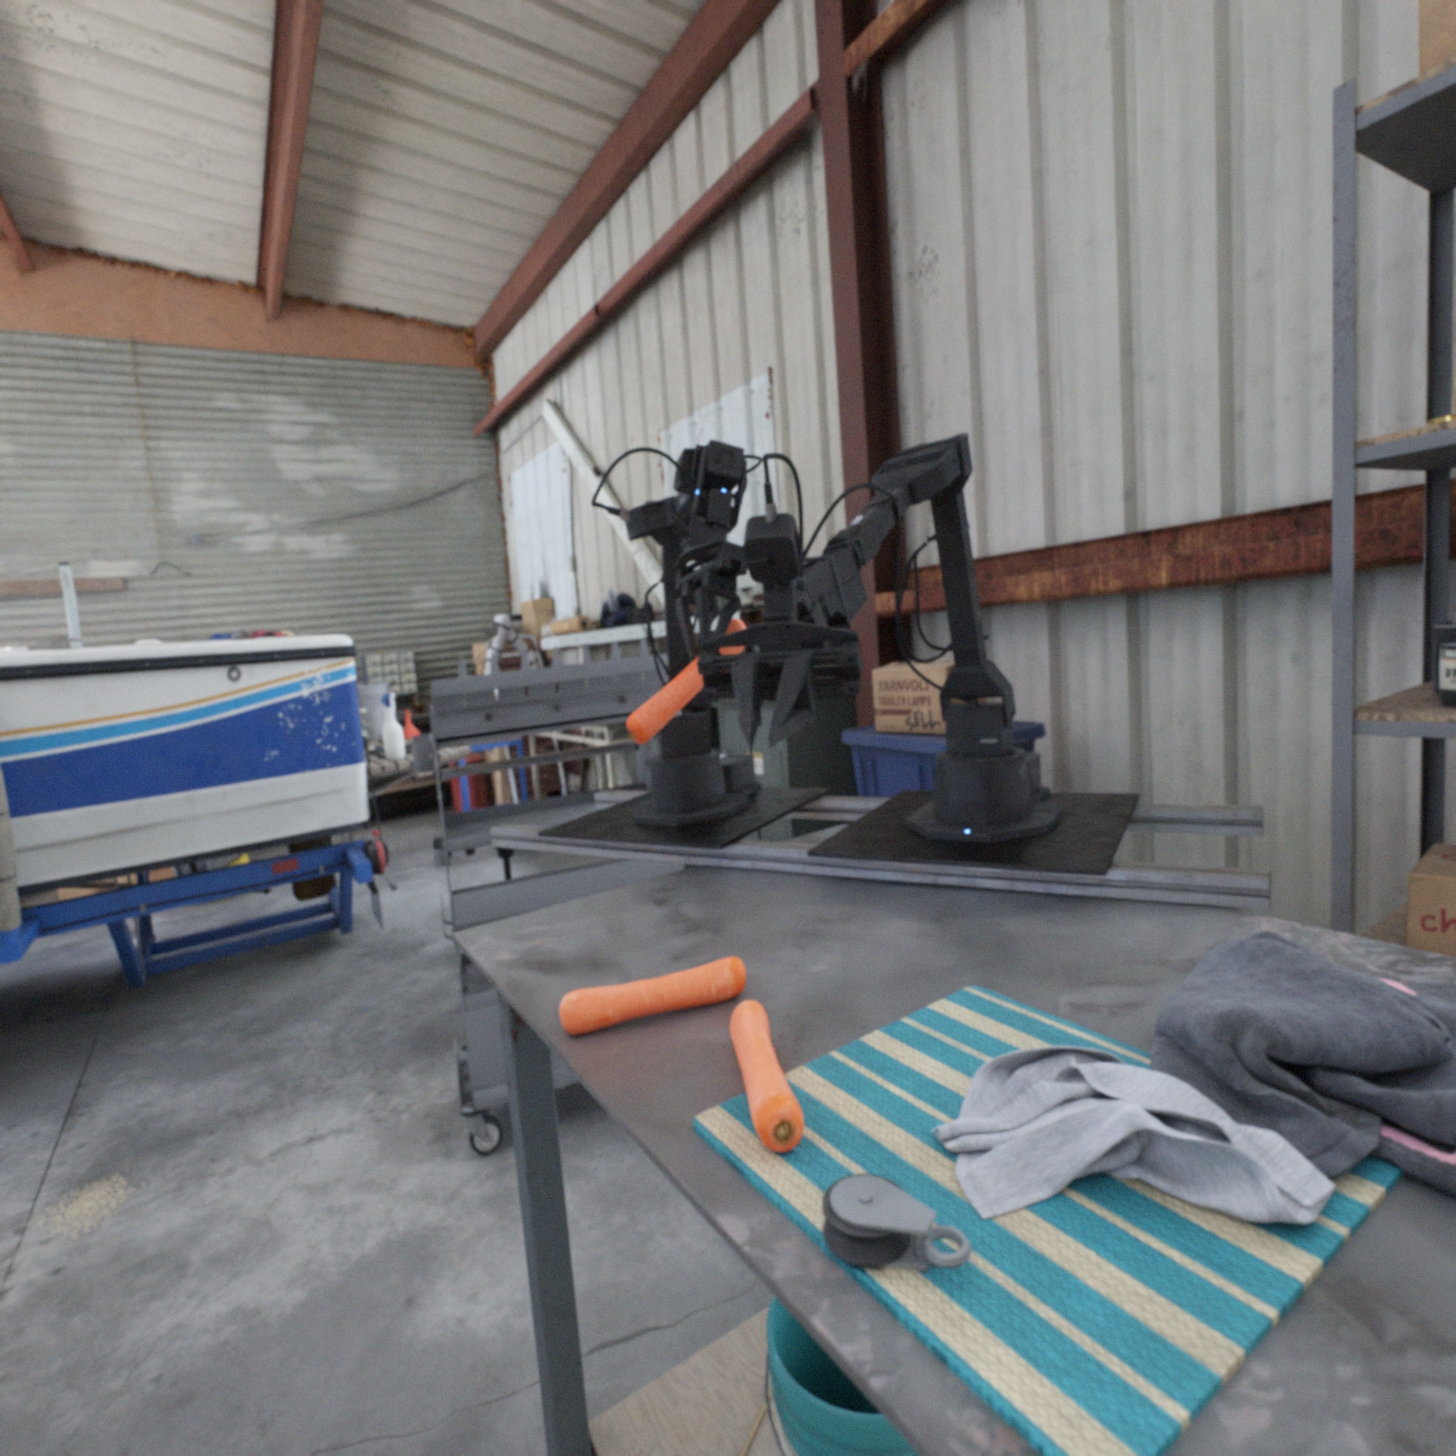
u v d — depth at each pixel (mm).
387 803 7484
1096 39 2500
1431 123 1412
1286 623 2231
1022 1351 371
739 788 1517
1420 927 1501
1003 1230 446
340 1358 1592
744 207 4127
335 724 3338
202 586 6636
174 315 6461
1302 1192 428
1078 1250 426
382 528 7353
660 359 5039
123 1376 1599
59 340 6073
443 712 2075
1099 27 2488
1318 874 2230
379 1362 1574
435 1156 2225
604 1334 1588
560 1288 1058
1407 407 1955
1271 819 2320
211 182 5328
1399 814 2056
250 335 6748
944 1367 373
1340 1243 413
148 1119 2561
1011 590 2767
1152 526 2524
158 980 3789
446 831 2366
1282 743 2276
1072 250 2652
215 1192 2157
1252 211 2190
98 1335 1709
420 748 2110
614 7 3995
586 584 6443
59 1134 2529
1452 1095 456
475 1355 1568
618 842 1290
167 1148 2388
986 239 2924
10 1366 1649
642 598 5596
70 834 2881
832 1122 562
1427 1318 369
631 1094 634
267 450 6848
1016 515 2948
